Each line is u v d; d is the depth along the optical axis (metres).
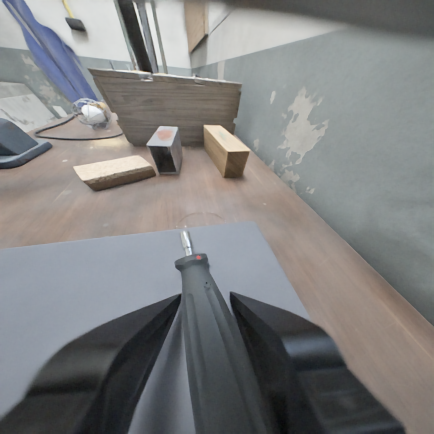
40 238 0.152
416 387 0.094
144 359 0.062
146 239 0.159
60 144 0.329
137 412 0.078
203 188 0.243
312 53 0.185
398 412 0.086
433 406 0.089
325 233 0.189
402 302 0.133
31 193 0.202
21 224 0.163
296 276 0.143
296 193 0.256
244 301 0.085
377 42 0.126
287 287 0.133
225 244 0.162
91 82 1.269
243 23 0.335
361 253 0.167
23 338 0.095
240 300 0.087
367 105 0.140
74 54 1.108
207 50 0.680
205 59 0.747
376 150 0.139
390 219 0.137
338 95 0.163
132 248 0.150
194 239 0.164
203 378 0.069
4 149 0.236
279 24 0.231
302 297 0.129
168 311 0.081
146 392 0.083
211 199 0.223
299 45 0.201
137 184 0.237
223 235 0.171
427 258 0.119
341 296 0.132
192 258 0.116
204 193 0.233
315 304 0.126
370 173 0.146
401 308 0.129
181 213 0.195
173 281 0.129
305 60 0.196
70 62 1.141
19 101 1.140
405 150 0.121
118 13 0.489
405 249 0.131
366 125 0.143
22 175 0.231
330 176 0.189
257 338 0.073
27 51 1.061
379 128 0.134
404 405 0.088
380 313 0.124
